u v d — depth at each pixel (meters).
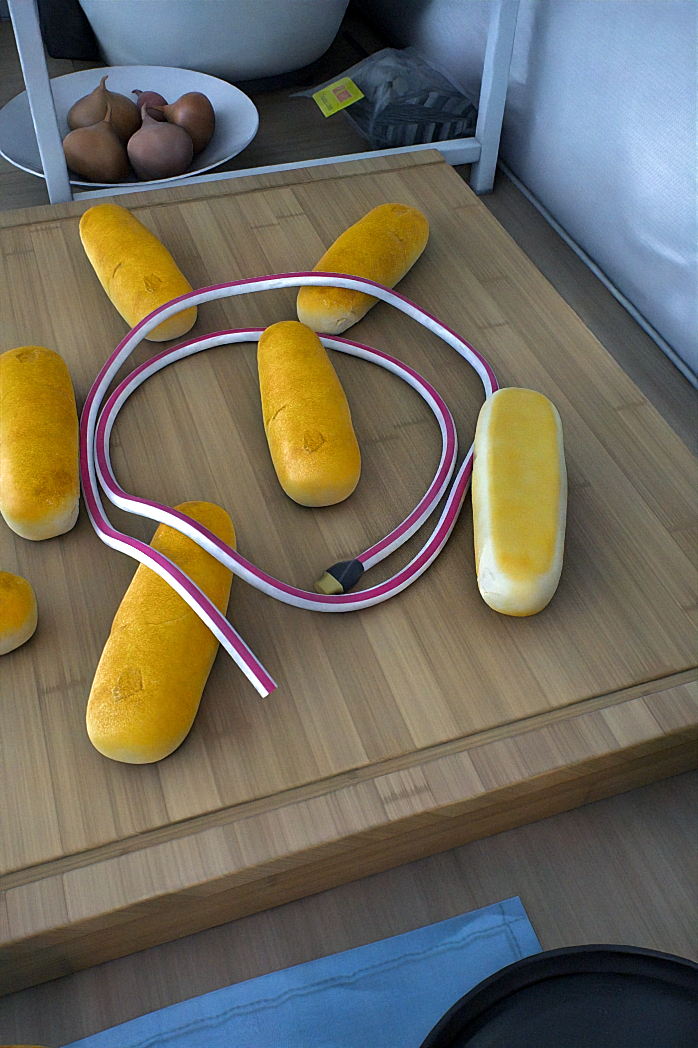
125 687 0.394
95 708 0.393
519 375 0.584
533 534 0.450
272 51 0.888
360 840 0.394
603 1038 0.315
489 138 0.792
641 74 0.652
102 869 0.376
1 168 0.843
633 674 0.441
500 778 0.405
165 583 0.424
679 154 0.633
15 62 0.988
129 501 0.465
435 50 0.949
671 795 0.458
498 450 0.481
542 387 0.577
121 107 0.820
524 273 0.657
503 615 0.462
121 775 0.402
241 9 0.838
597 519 0.506
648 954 0.345
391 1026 0.387
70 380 0.540
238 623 0.456
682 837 0.444
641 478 0.527
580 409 0.564
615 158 0.702
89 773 0.403
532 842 0.441
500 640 0.452
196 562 0.435
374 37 1.049
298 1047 0.382
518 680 0.438
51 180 0.702
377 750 0.413
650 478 0.527
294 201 0.714
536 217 0.806
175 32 0.845
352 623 0.457
